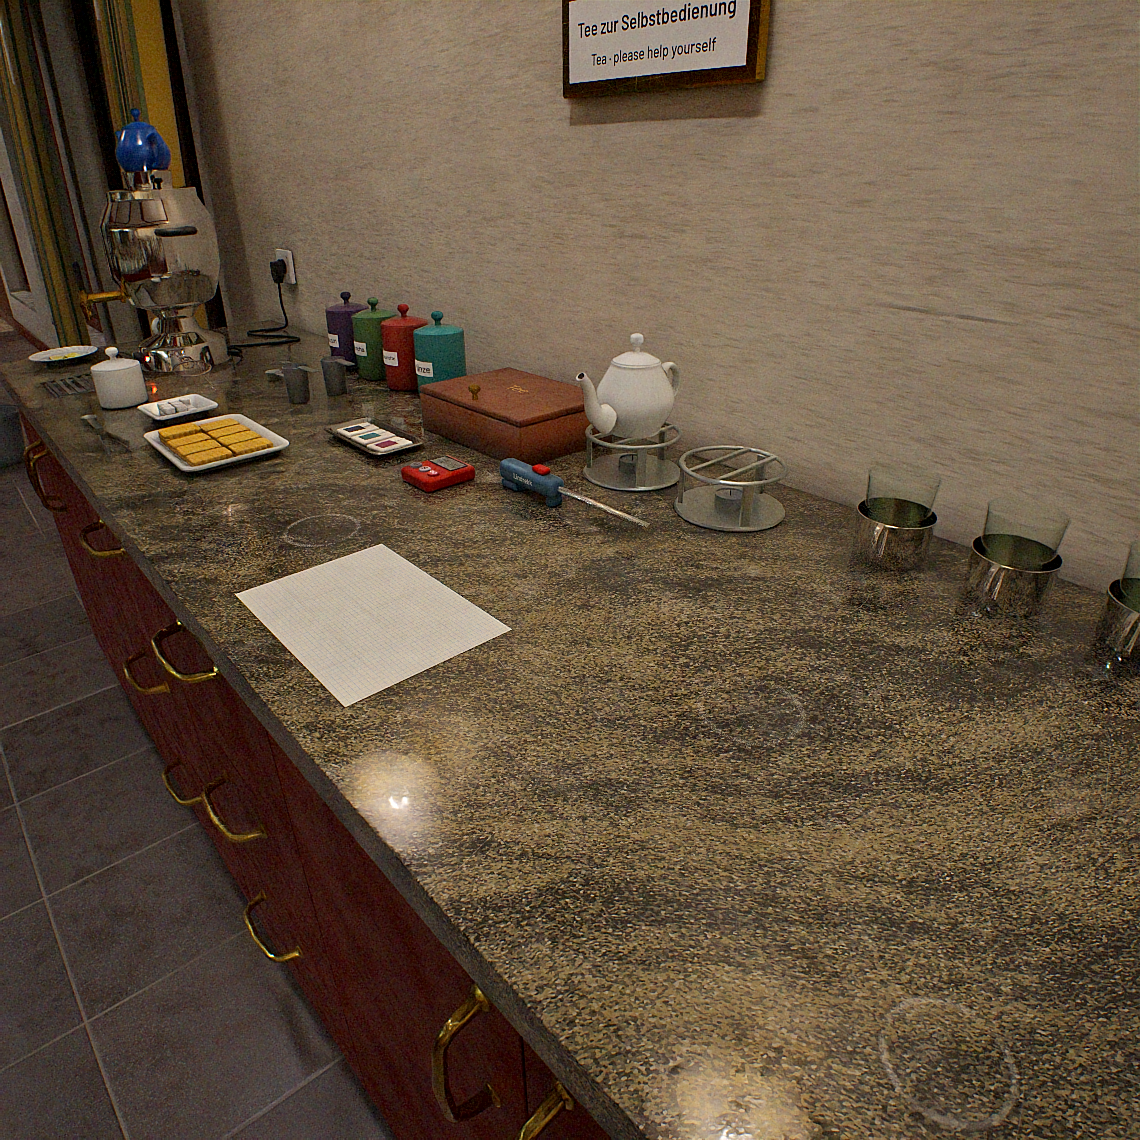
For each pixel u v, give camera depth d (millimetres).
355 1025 913
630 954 405
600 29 959
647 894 440
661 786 518
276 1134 1071
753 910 429
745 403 1008
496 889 443
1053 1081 337
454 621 705
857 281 838
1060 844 464
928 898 433
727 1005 378
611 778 525
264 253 2023
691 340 1041
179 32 2010
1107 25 593
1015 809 492
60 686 2044
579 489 988
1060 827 477
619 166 1035
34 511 3120
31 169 3175
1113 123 614
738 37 825
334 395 1401
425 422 1207
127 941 1354
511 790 515
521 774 529
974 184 715
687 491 967
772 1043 360
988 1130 320
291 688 616
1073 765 527
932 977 388
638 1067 351
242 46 1754
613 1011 376
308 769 562
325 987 987
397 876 477
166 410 1251
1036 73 644
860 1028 365
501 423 1051
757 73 825
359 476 1034
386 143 1433
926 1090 337
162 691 1179
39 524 3002
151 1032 1203
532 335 1292
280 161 1787
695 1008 377
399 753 548
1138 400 670
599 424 950
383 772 531
